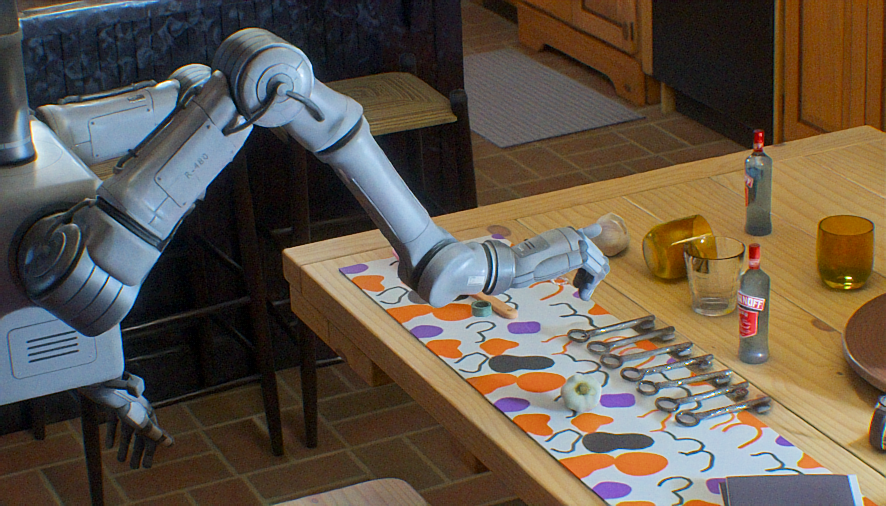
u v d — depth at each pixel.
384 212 2.415
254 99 2.269
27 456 4.244
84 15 3.814
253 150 4.289
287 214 4.465
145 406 2.879
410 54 4.351
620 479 2.445
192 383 4.479
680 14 5.707
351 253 3.127
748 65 5.442
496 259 2.502
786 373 2.685
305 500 3.079
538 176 5.575
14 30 2.359
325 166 4.460
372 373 2.917
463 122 4.124
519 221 3.212
